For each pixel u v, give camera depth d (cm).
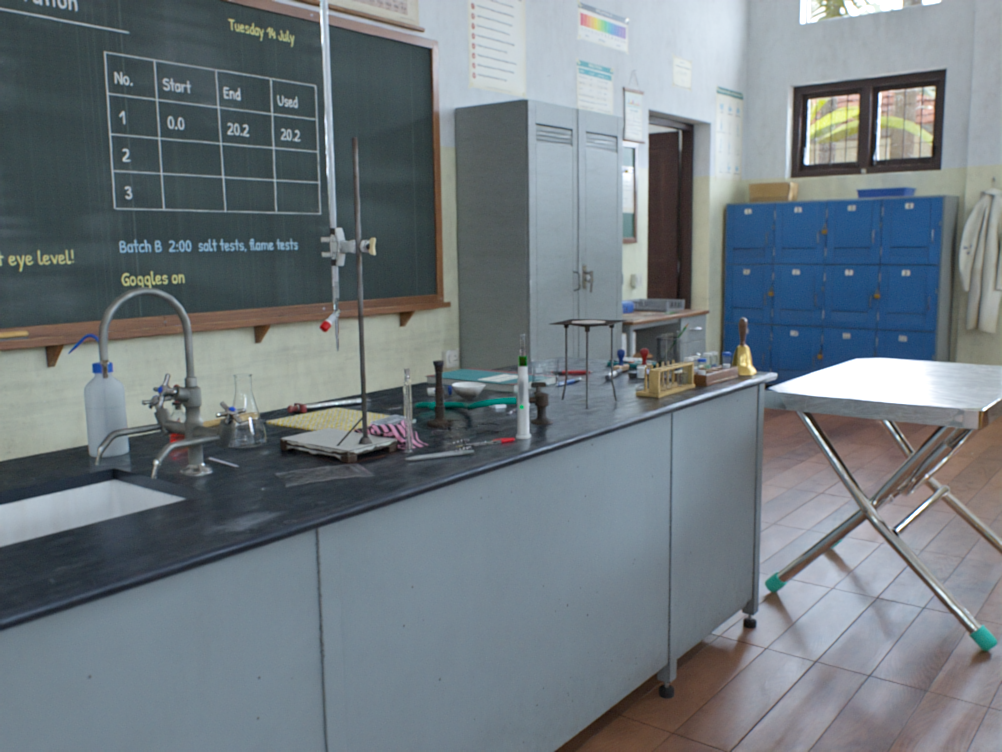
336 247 170.3
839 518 404.0
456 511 170.4
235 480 161.1
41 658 110.6
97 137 323.4
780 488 453.9
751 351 729.2
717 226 726.5
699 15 675.1
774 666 264.8
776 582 316.9
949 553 357.3
